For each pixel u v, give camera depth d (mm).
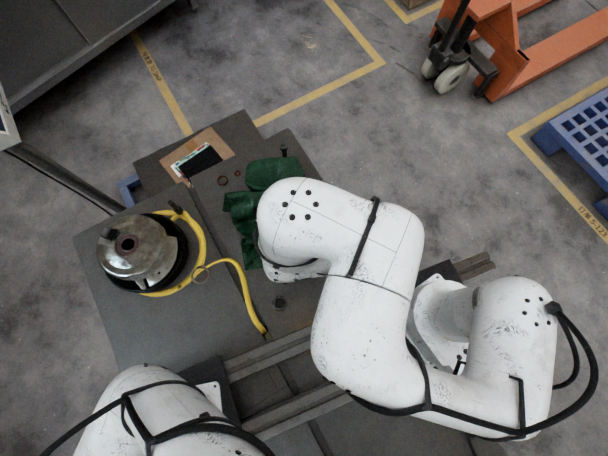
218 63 1779
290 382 615
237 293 657
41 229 1488
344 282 262
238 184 734
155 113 1681
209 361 574
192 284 664
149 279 602
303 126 1645
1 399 1268
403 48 1797
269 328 635
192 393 285
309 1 1917
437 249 1436
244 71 1760
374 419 584
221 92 1718
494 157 1576
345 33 1836
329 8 1898
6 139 682
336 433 578
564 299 1362
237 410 591
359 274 259
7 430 1234
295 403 557
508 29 1383
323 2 1914
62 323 1356
